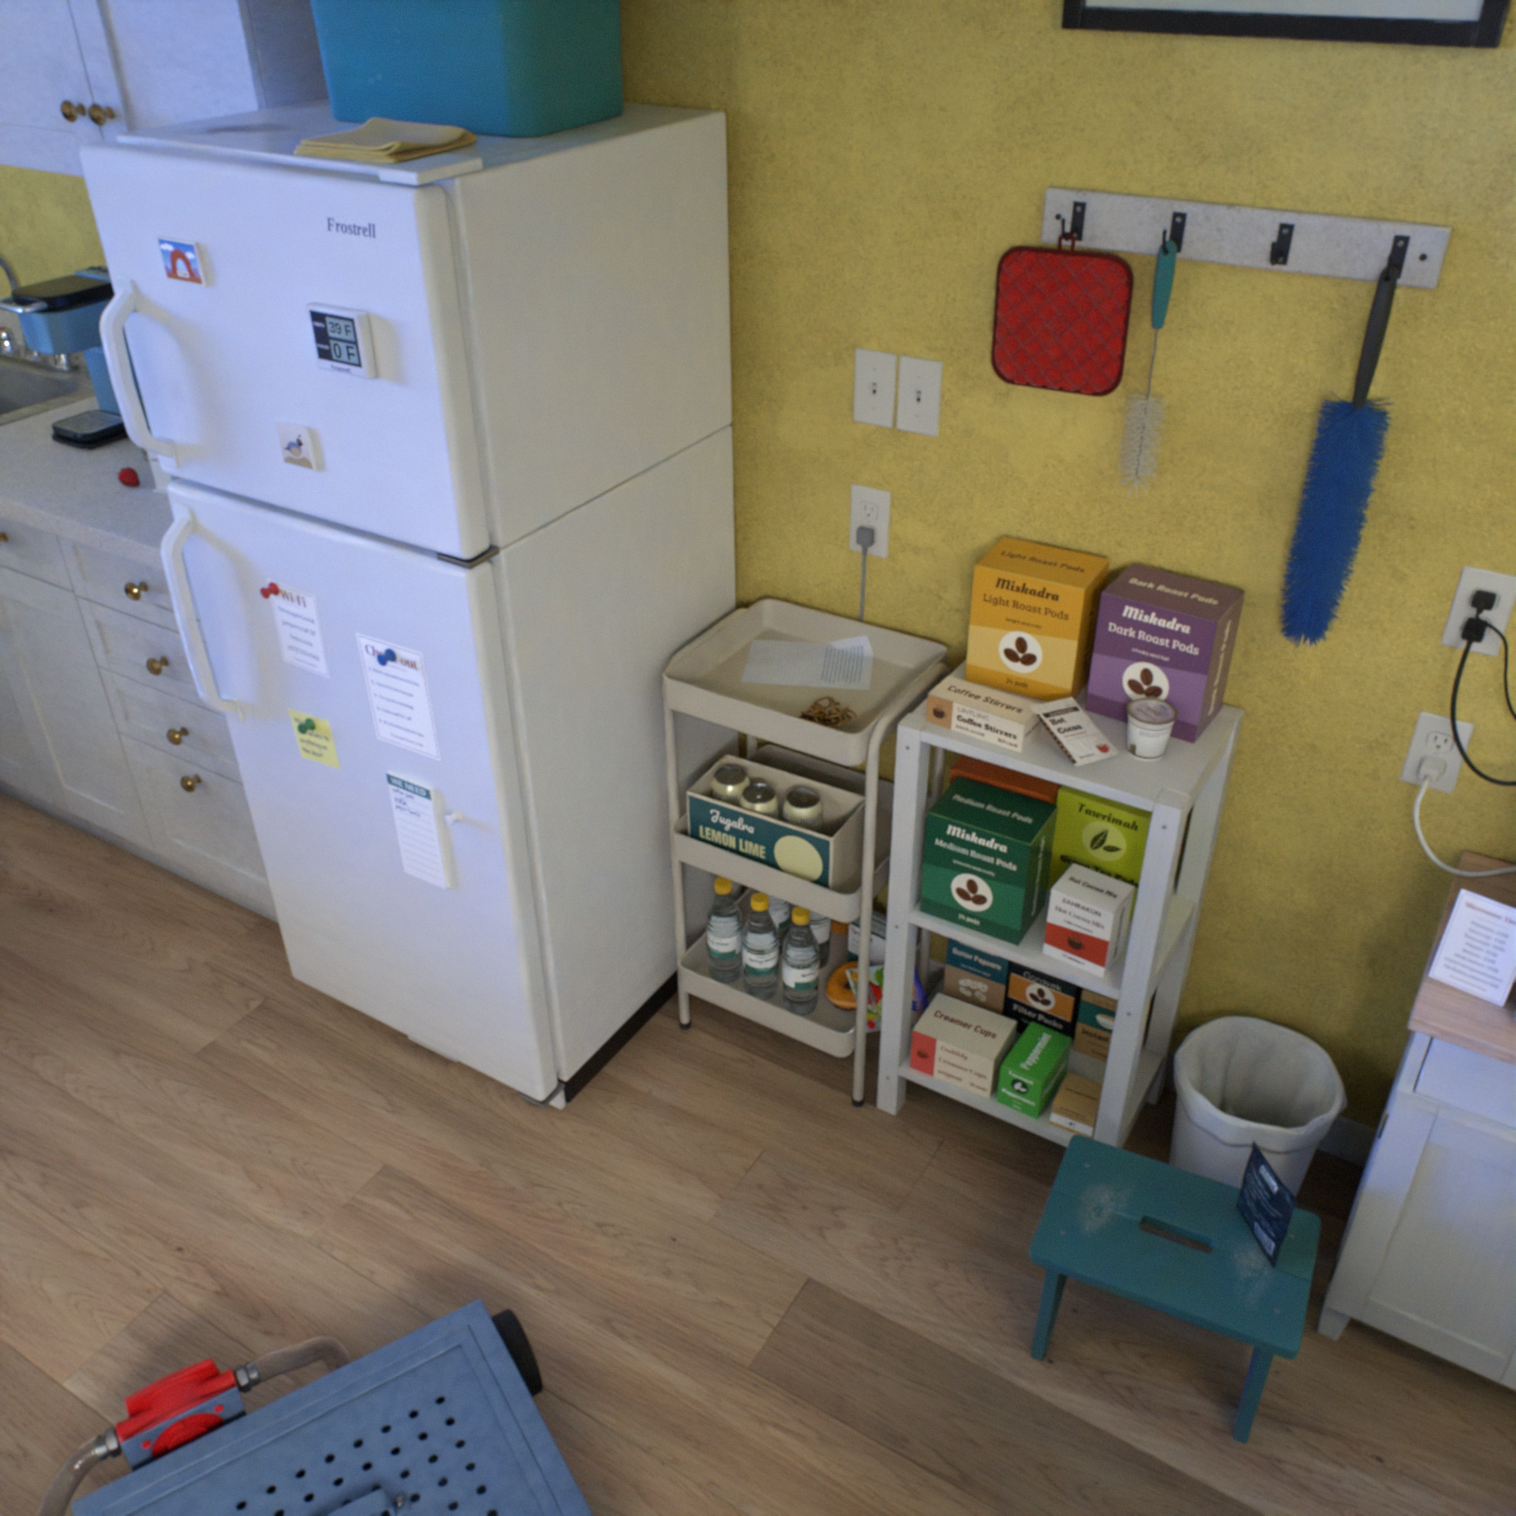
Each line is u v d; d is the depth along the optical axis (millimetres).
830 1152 2354
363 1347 2052
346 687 2053
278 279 1715
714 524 2270
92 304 2564
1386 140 1610
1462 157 1579
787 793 2355
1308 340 1758
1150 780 1870
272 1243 2208
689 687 2127
